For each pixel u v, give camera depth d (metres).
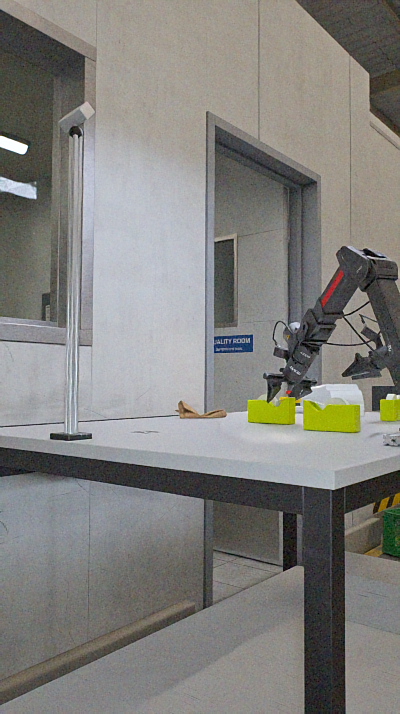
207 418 1.881
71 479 1.891
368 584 1.870
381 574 1.909
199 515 2.386
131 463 1.043
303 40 3.167
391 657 1.657
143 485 1.036
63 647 1.851
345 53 3.574
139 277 2.154
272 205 3.336
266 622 1.892
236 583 2.943
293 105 3.065
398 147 4.356
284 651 1.690
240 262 3.464
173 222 2.308
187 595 2.317
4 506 1.702
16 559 1.728
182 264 2.344
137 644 1.729
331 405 1.414
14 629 1.718
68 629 1.867
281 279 3.278
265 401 1.668
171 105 2.316
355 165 3.646
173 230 2.307
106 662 1.618
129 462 1.045
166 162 2.285
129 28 2.146
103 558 1.987
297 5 3.125
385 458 0.943
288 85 3.030
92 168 1.986
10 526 1.716
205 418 1.881
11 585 1.714
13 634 1.715
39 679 1.708
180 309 2.327
